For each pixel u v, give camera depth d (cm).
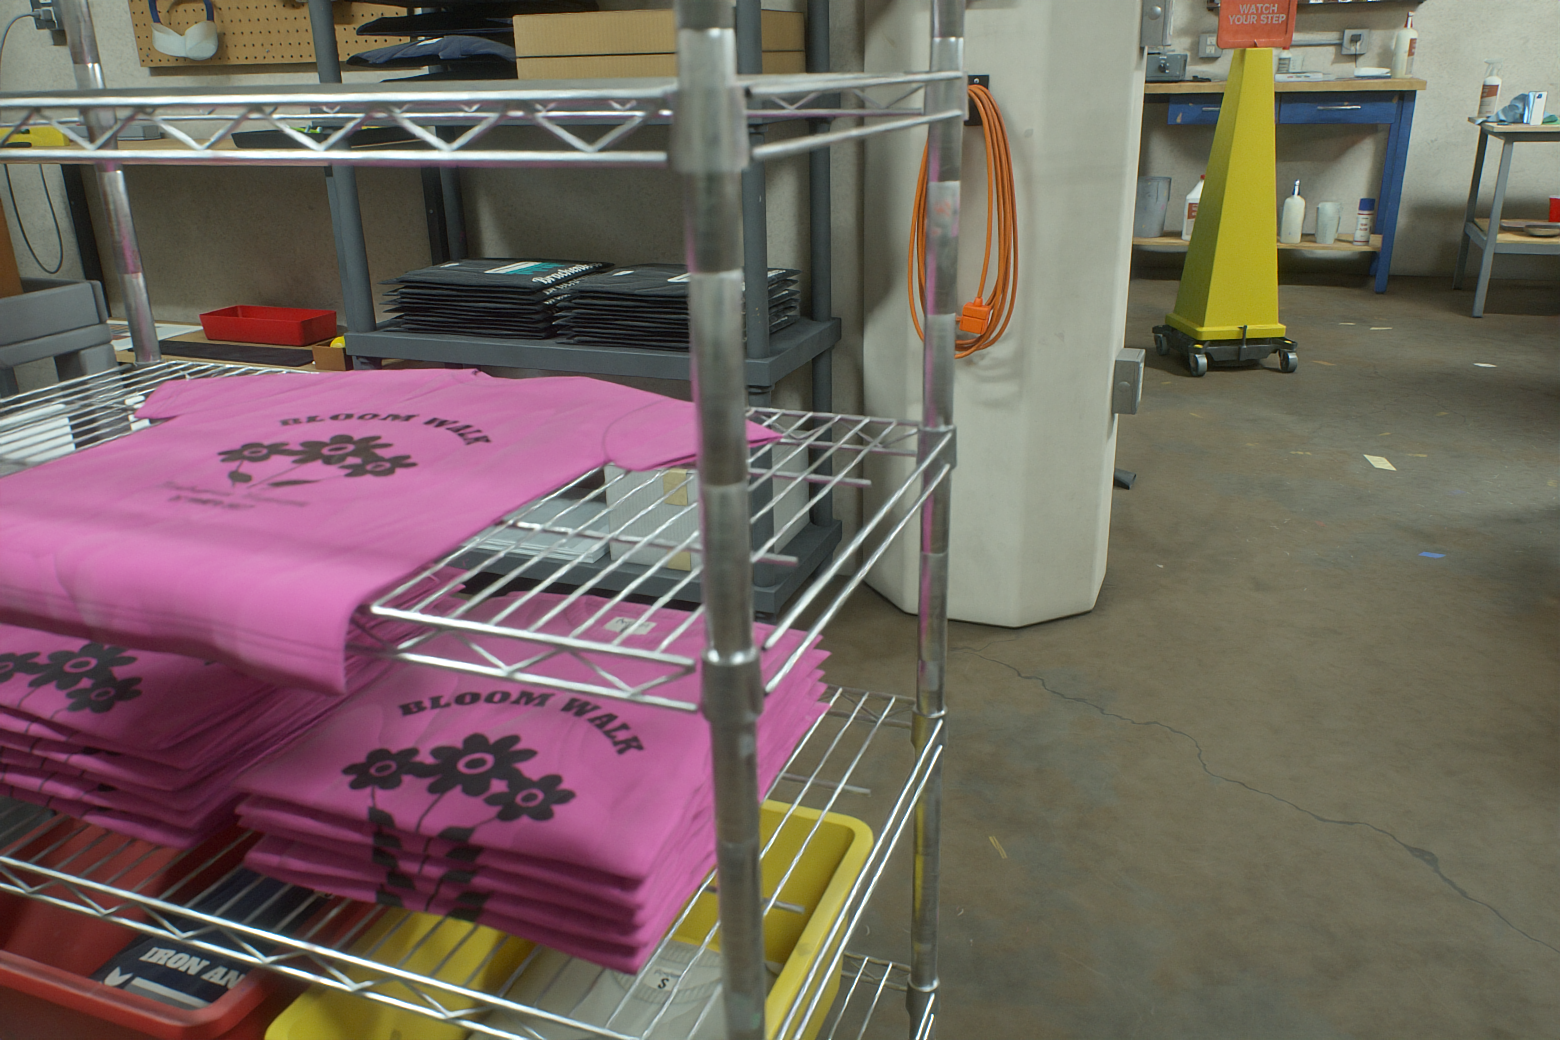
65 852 117.9
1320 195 591.0
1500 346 446.6
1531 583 250.6
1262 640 229.3
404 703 93.4
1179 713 204.7
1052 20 196.9
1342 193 587.2
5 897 112.4
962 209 211.6
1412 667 218.0
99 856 121.4
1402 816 175.9
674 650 100.7
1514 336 461.3
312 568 71.8
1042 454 224.3
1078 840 172.4
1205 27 584.4
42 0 283.4
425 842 80.2
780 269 234.5
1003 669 220.9
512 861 78.2
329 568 71.9
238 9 267.4
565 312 224.6
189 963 119.8
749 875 65.6
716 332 54.9
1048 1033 138.5
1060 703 208.8
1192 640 230.0
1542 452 330.3
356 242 233.4
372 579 70.4
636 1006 113.1
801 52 221.8
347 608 67.3
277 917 126.1
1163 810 178.7
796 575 234.0
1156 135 608.4
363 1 221.4
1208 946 151.4
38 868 89.3
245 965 119.5
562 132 54.0
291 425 101.7
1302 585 252.3
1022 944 152.5
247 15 266.9
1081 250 213.4
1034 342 215.6
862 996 144.7
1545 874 162.9
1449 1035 136.9
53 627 75.6
